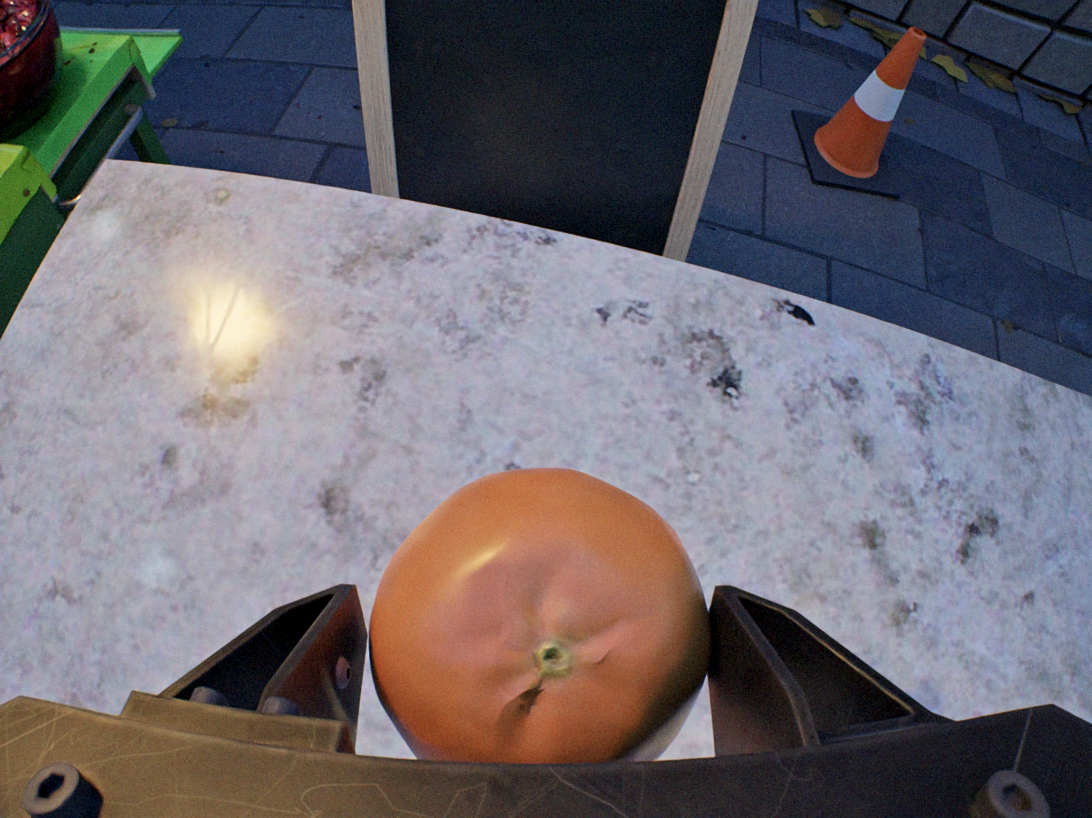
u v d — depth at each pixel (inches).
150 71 35.82
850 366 16.65
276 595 13.57
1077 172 67.84
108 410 14.83
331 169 57.09
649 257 17.45
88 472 14.19
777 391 16.20
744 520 14.90
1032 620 14.24
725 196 58.75
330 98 60.75
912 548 14.85
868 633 14.01
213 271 16.49
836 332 17.02
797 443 15.71
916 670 13.69
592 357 16.20
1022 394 16.84
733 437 15.65
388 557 14.08
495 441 15.23
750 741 3.47
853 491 15.33
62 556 13.35
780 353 16.63
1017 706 13.36
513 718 3.67
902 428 16.08
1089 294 59.58
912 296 56.39
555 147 34.69
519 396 15.69
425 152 34.61
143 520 13.90
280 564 13.83
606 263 17.27
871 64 70.48
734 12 27.53
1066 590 14.59
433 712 3.75
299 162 57.28
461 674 3.72
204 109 59.84
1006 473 15.81
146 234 16.86
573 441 15.36
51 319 15.67
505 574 3.92
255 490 14.40
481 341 16.16
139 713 2.03
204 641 13.03
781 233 57.60
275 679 3.12
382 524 14.34
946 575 14.63
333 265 16.74
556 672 3.75
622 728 3.73
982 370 17.02
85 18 66.62
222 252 16.73
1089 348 56.58
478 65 30.33
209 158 57.18
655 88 31.60
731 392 16.10
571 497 4.29
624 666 3.77
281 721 2.08
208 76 61.91
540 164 35.62
